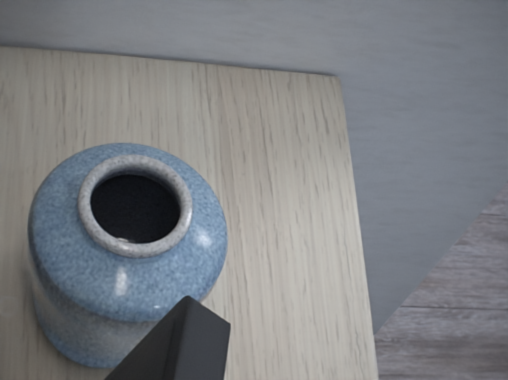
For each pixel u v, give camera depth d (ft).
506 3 1.580
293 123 1.637
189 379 0.225
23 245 1.411
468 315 5.090
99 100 1.570
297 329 1.447
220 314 1.430
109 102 1.573
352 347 1.453
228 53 1.659
